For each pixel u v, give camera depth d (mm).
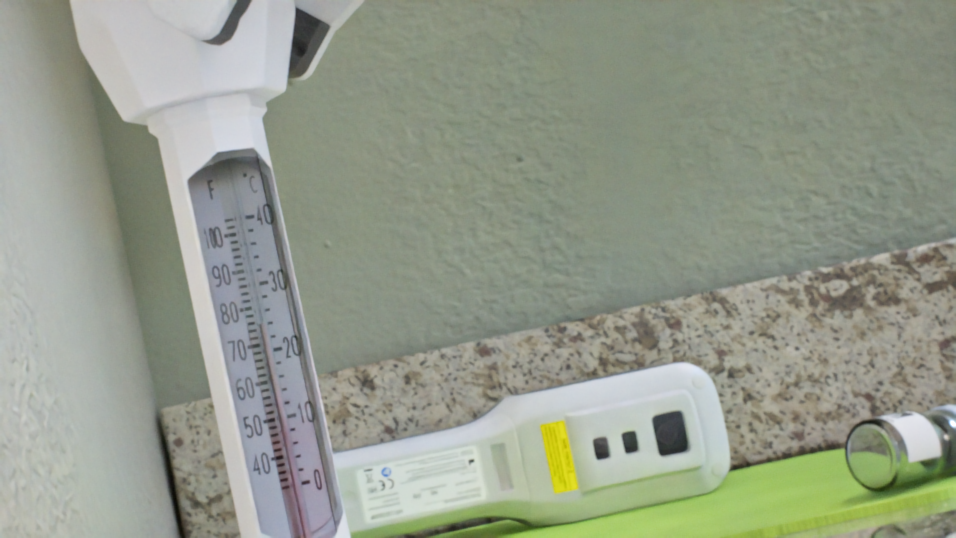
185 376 1013
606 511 845
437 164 1023
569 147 1024
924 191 1027
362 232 1020
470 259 1020
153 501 937
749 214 1024
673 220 1023
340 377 993
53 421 744
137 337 996
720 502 801
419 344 1017
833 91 1029
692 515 774
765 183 1026
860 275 1002
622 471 839
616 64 1028
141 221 1018
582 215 1023
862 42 1031
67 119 926
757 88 1028
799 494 767
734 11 1030
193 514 988
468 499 853
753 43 1030
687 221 1024
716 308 999
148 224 1018
